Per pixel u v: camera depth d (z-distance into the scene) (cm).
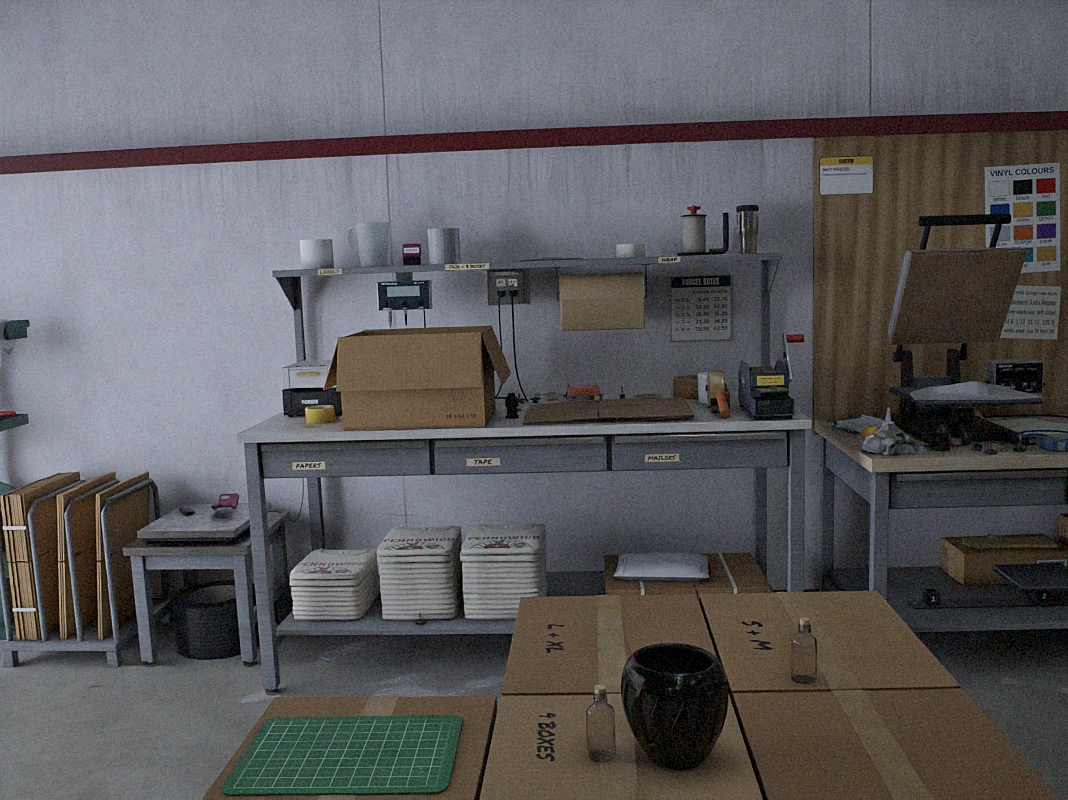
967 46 355.5
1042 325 365.0
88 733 302.0
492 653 357.4
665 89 363.8
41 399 394.4
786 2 357.0
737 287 372.6
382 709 149.1
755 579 337.4
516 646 172.6
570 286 353.1
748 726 139.5
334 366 315.3
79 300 387.7
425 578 335.8
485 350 315.7
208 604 360.6
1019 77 355.9
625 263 346.1
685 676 124.4
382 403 310.3
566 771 128.9
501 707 148.6
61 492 370.8
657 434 307.7
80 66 374.7
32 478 399.4
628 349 378.2
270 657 325.2
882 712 141.9
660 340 377.0
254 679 340.5
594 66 364.1
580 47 363.4
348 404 311.0
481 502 390.0
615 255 373.5
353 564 346.7
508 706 148.9
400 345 306.2
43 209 383.4
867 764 127.4
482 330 340.6
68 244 384.8
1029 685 312.3
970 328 337.0
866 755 129.7
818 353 371.4
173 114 375.3
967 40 355.2
